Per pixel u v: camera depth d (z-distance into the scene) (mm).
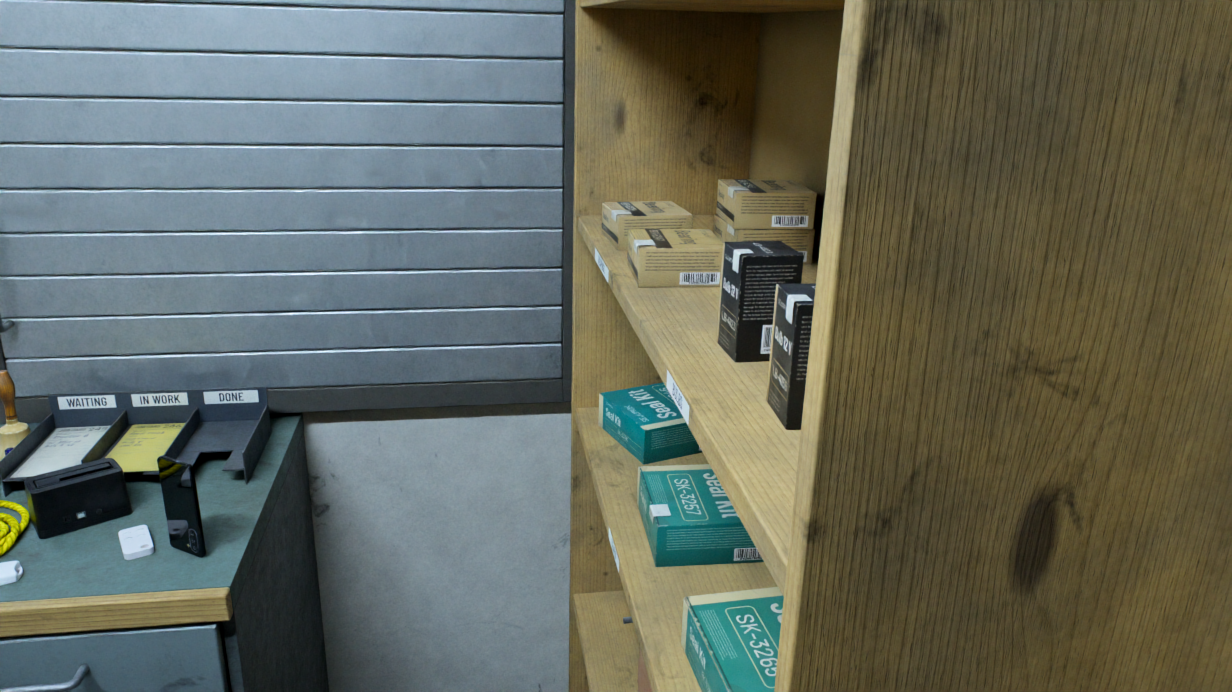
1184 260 428
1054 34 381
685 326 869
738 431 644
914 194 395
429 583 1975
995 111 388
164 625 1233
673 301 948
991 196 401
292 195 1628
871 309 410
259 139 1588
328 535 1899
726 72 1335
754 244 787
